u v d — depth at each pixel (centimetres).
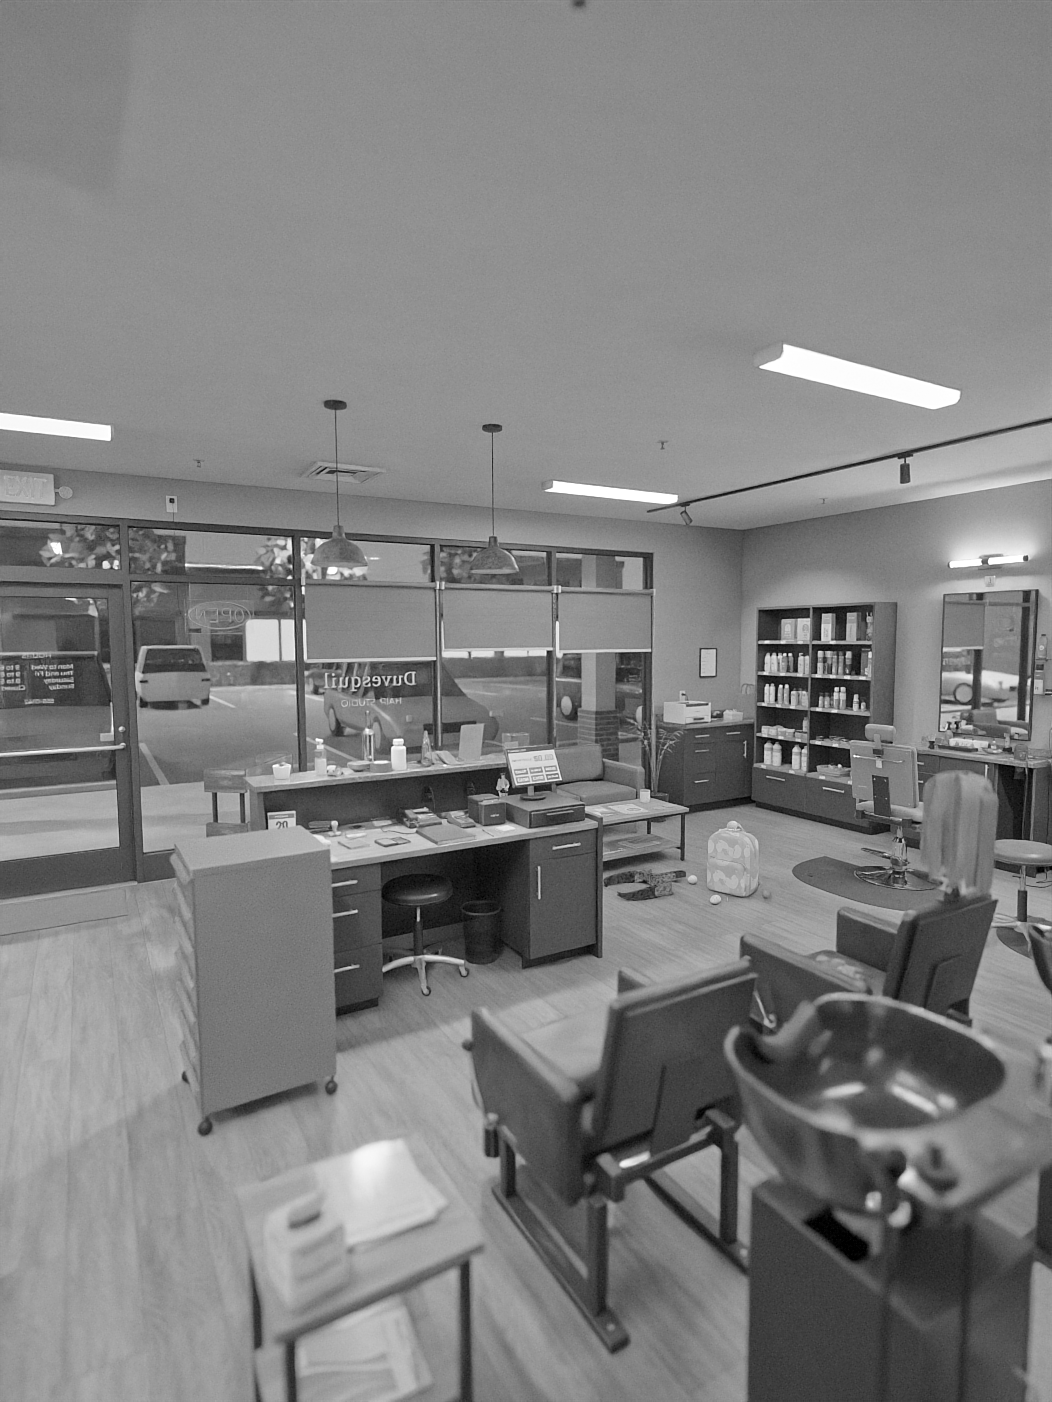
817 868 580.2
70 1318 199.5
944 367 328.8
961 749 601.2
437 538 651.2
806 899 513.8
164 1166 256.9
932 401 356.5
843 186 196.0
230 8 139.6
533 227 214.7
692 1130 217.9
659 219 211.0
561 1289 207.5
